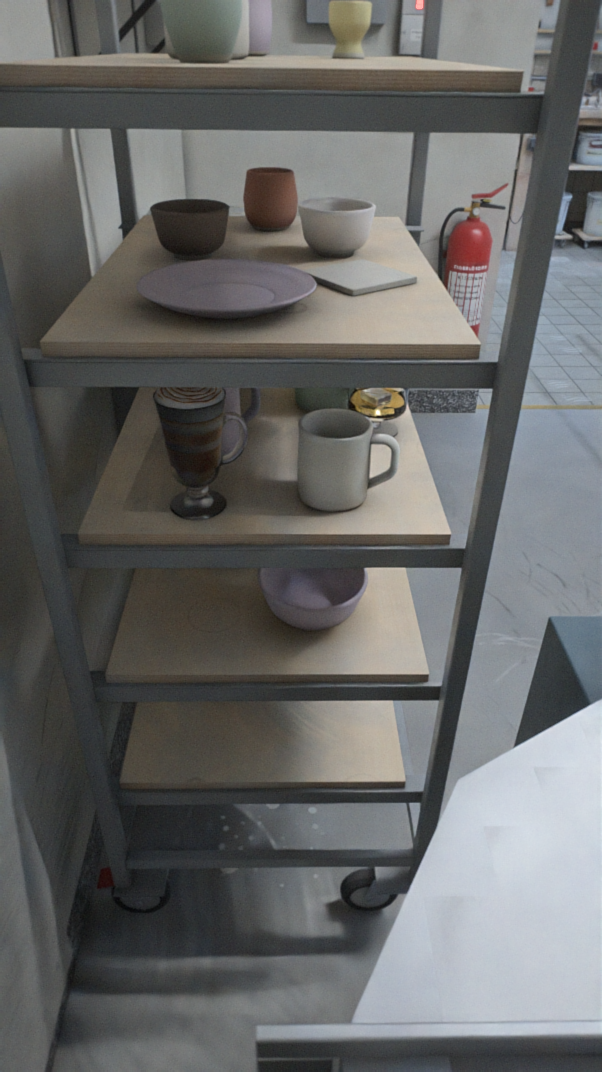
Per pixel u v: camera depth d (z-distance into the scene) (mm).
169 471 925
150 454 962
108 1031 1102
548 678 788
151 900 1211
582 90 547
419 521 835
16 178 919
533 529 2259
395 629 1008
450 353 695
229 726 1143
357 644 982
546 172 578
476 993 374
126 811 1187
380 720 1156
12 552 906
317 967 1182
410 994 373
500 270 4856
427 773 1027
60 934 1023
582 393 3150
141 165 1716
